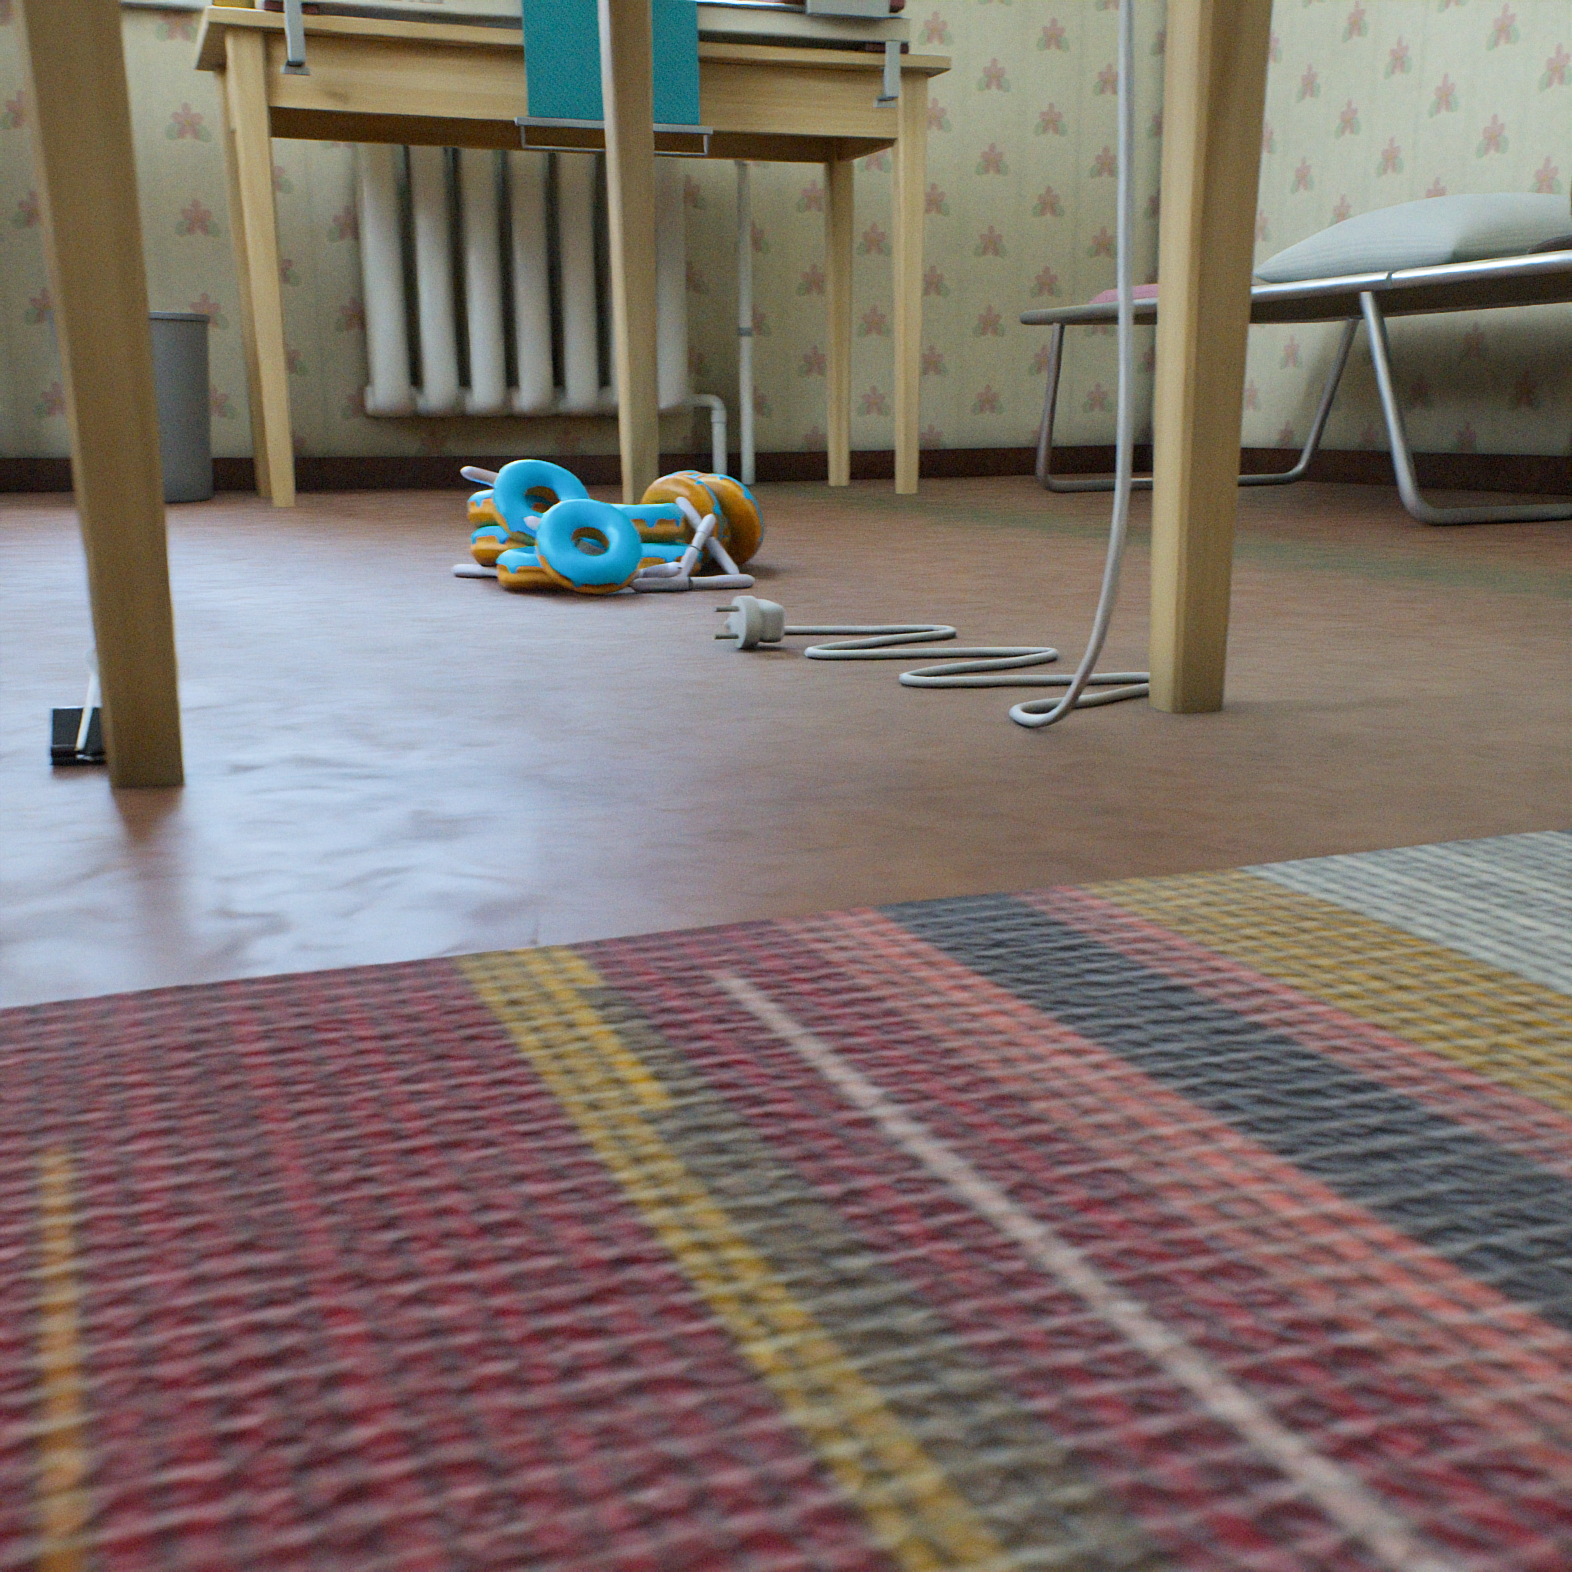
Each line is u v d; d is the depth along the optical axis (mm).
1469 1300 358
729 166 3804
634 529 1710
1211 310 996
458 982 552
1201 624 1035
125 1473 305
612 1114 450
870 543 2275
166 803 830
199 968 590
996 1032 505
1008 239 4031
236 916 648
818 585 1774
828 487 3685
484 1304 357
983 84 3946
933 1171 416
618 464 3831
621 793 844
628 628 1451
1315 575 1811
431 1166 421
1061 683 1146
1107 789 844
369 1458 307
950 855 725
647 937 598
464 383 3715
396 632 1432
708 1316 351
